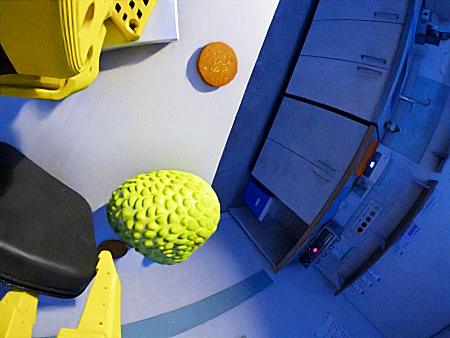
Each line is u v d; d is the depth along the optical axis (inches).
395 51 21.99
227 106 7.52
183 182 5.69
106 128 5.18
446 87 22.12
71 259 2.30
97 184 5.99
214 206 5.82
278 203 68.84
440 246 24.33
